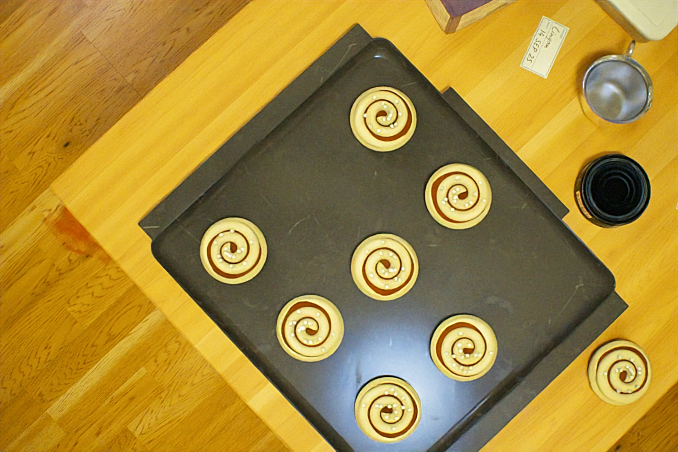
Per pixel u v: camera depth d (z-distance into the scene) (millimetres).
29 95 2003
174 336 1966
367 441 1080
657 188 1104
